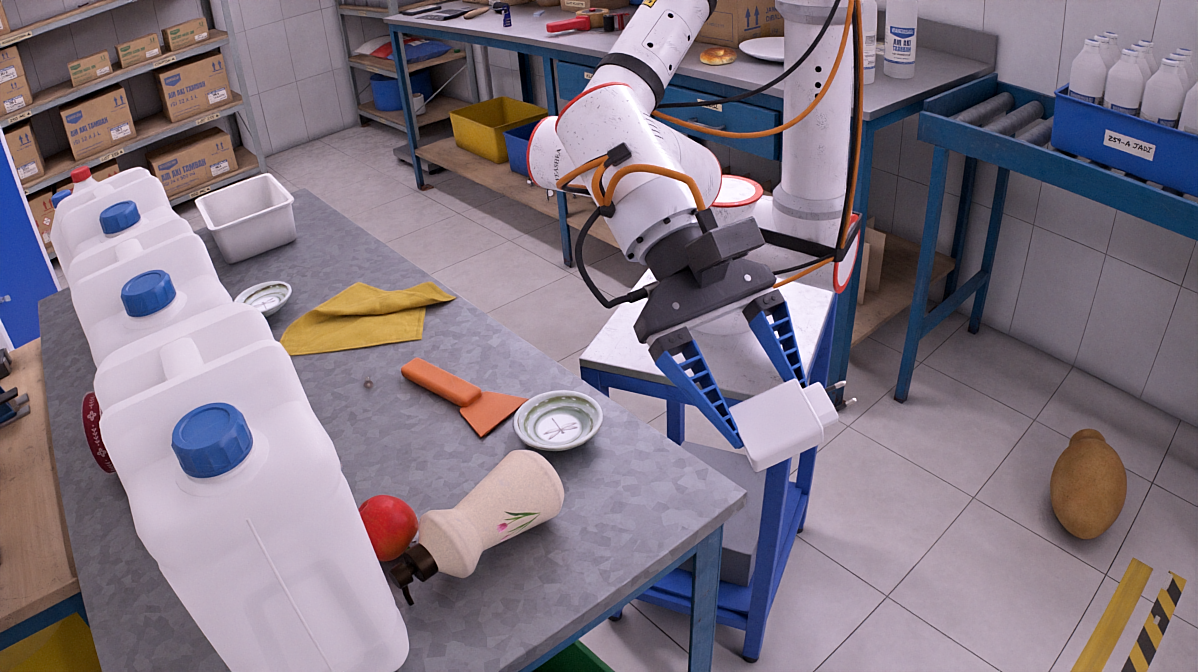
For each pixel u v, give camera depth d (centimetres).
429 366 92.0
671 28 80.6
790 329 59.7
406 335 101.1
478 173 314.5
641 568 65.7
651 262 60.6
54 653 108.4
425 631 61.6
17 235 210.6
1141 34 148.0
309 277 118.6
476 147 330.7
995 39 182.0
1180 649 120.3
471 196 345.5
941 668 130.4
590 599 63.4
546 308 257.2
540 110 330.3
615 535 69.3
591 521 71.1
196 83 348.7
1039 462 172.9
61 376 100.5
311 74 432.7
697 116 193.3
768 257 105.4
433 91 464.3
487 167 319.5
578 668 106.8
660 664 141.3
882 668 133.2
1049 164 137.9
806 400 55.1
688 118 196.3
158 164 350.9
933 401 198.5
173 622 62.5
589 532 69.9
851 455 185.0
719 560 78.4
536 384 89.9
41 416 105.5
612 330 120.0
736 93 181.2
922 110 169.8
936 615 141.3
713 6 85.3
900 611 143.9
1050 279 200.1
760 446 54.2
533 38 235.8
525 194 290.6
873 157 237.1
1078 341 198.9
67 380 99.4
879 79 172.6
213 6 375.7
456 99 440.1
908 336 188.5
